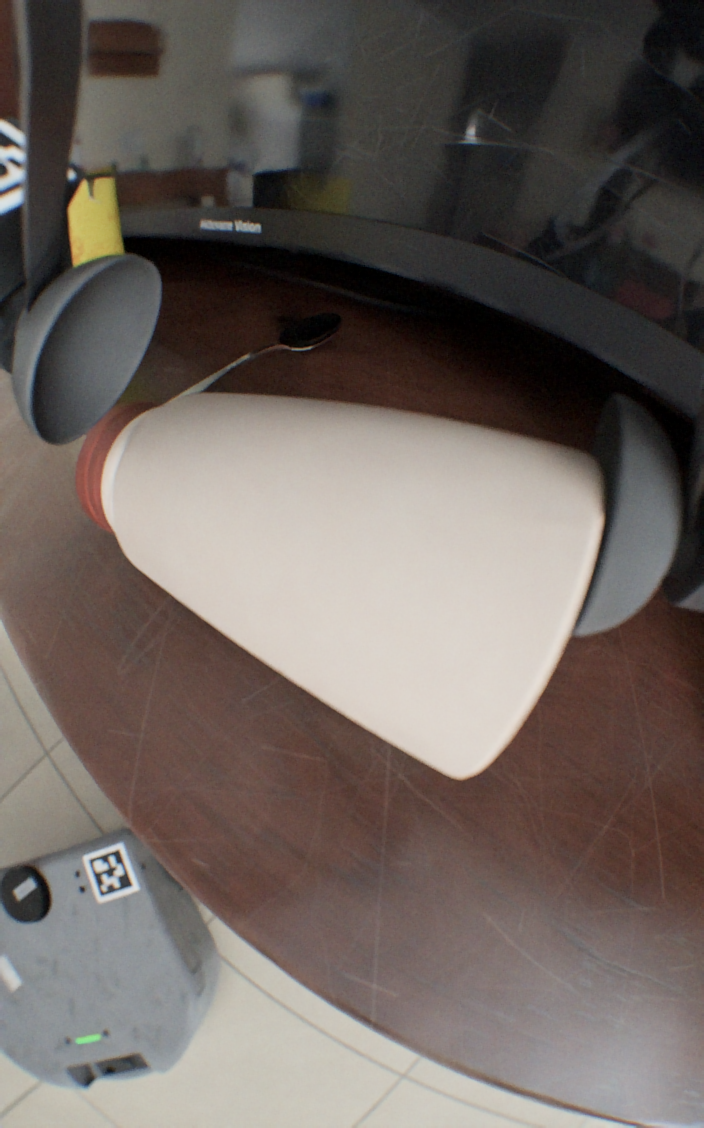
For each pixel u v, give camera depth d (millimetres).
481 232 97
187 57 66
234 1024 326
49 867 293
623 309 89
